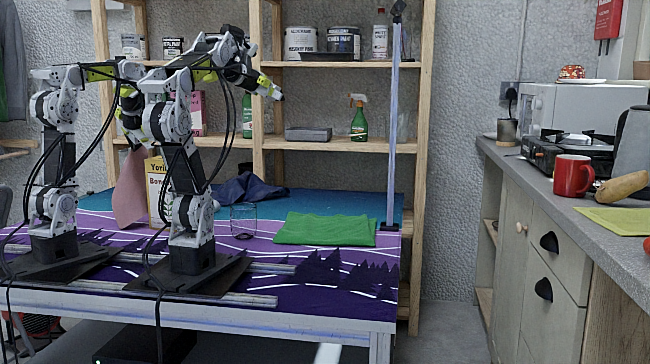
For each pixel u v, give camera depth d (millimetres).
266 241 1417
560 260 1138
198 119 2337
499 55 2281
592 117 1700
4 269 1072
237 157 2595
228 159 2605
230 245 1381
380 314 994
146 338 1577
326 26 2378
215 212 1705
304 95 2466
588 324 1009
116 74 1231
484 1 2242
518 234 1583
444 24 2288
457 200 2460
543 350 1238
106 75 1195
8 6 2400
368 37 2355
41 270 1107
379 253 1331
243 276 1172
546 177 1406
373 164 2489
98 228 1519
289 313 997
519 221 1577
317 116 2479
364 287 1119
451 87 2347
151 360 1458
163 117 949
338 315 988
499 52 2278
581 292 1007
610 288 985
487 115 2348
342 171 2523
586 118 1703
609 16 2006
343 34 2148
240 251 1336
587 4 2176
